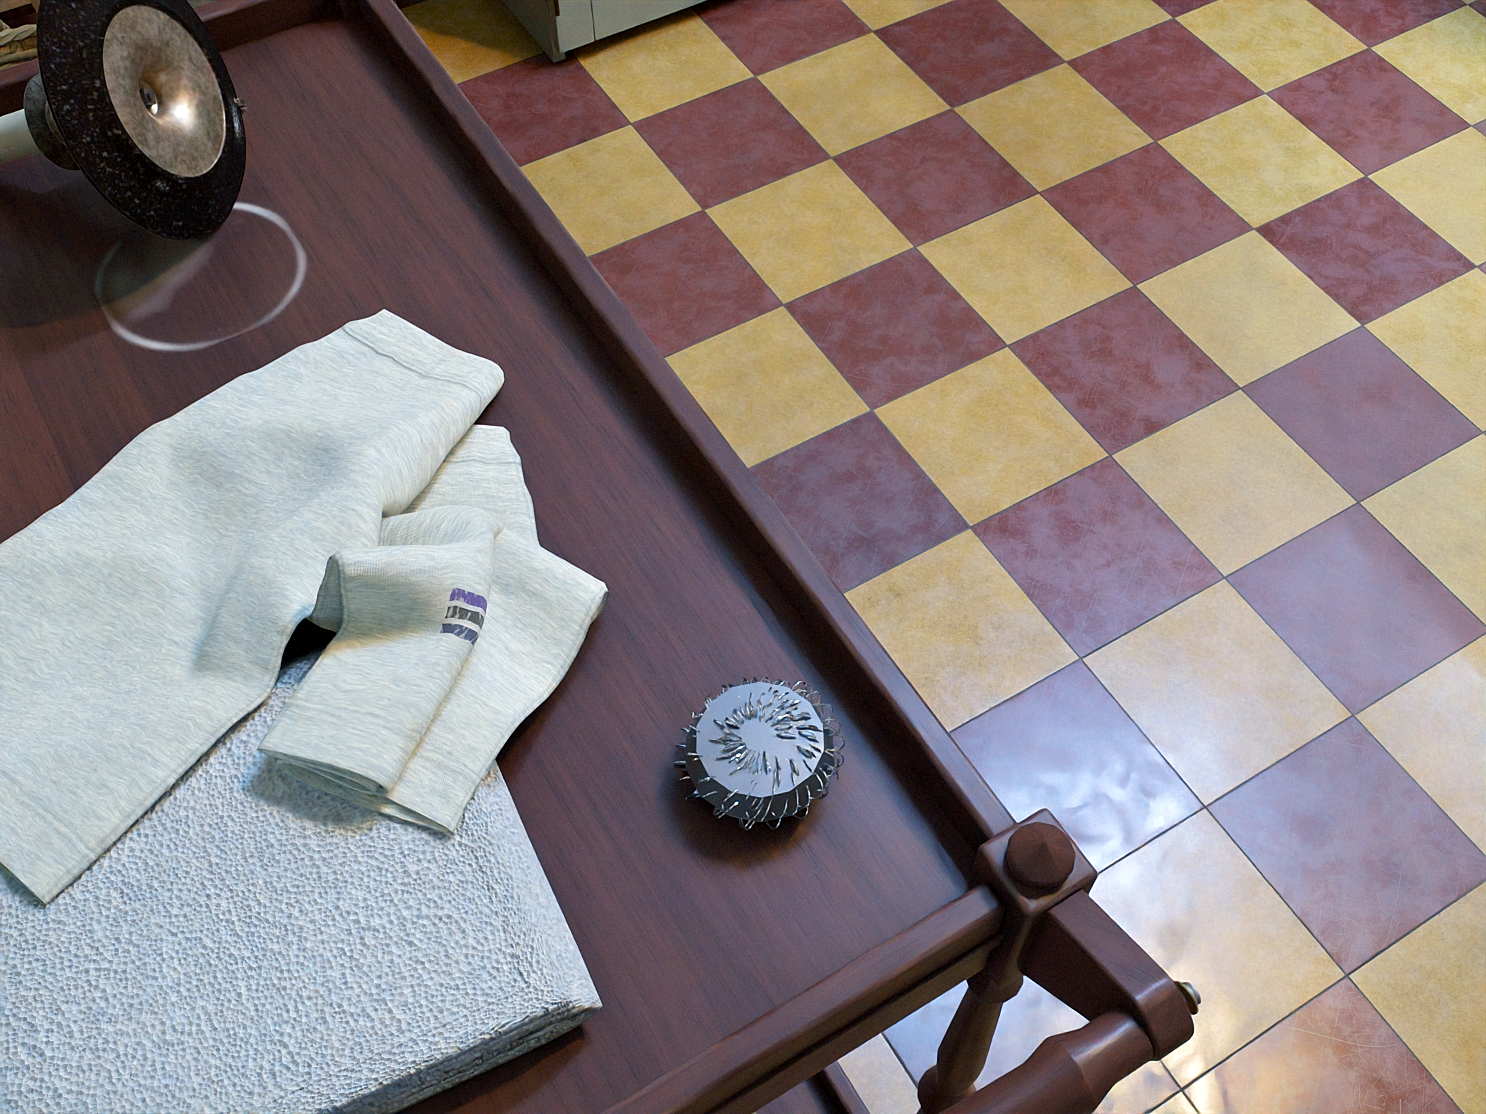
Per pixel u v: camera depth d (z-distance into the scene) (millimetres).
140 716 597
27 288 773
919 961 552
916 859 599
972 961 596
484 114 2024
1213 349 1795
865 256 1878
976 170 1970
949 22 2148
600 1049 555
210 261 785
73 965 537
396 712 570
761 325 1810
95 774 575
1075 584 1601
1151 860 1423
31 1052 518
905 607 1582
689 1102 523
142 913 549
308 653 623
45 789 573
